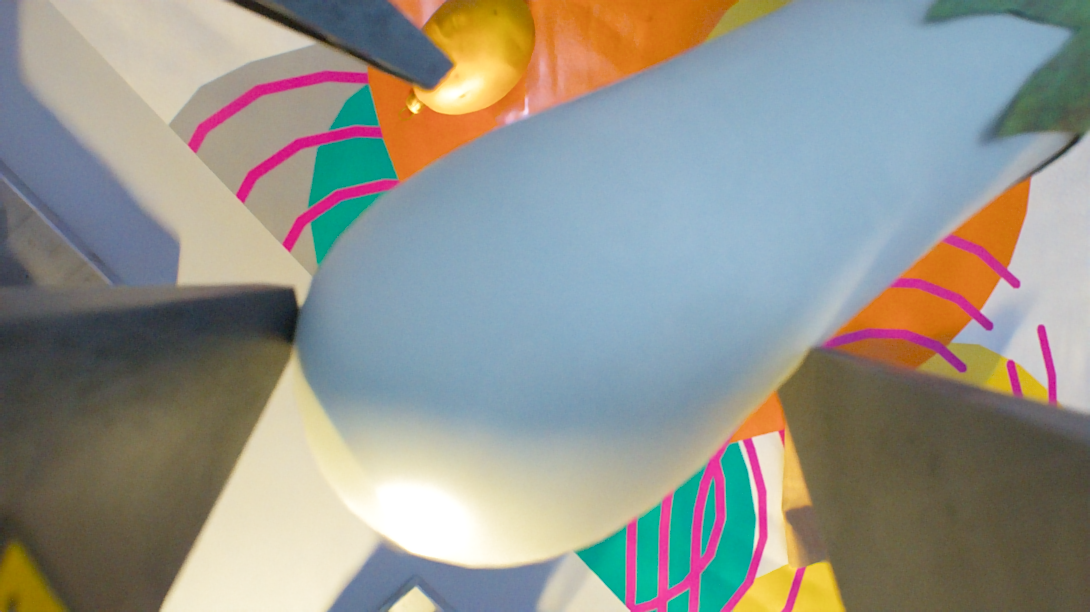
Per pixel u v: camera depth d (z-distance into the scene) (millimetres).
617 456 82
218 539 436
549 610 463
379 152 416
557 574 460
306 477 436
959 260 460
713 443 93
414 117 415
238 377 82
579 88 422
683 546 466
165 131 403
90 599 57
